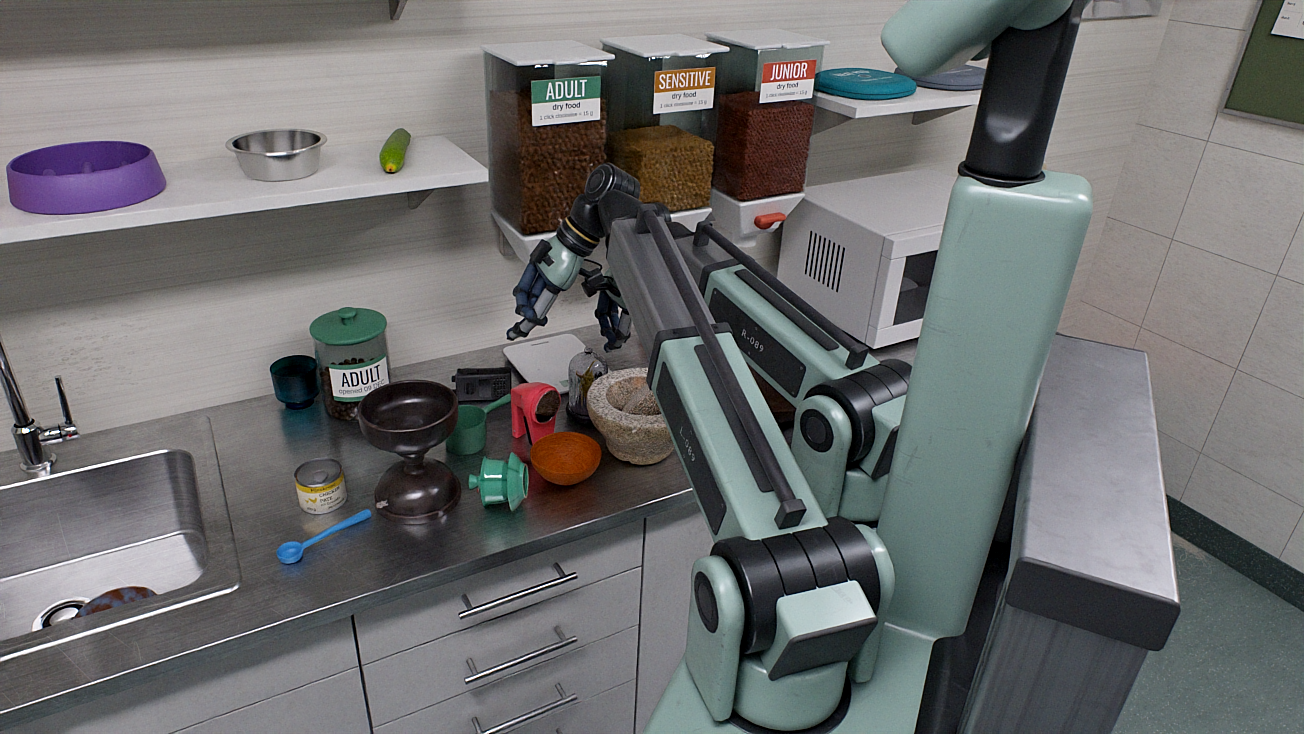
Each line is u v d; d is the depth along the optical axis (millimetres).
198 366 1585
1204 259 2530
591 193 1166
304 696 1294
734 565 765
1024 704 705
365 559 1275
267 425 1578
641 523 1483
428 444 1283
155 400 1575
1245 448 2538
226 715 1240
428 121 1588
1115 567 635
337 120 1511
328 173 1385
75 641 1126
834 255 1922
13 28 1242
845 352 1093
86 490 1461
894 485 863
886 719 826
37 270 1392
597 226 1178
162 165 1399
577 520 1366
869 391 1022
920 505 857
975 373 774
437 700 1435
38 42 1263
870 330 1869
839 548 775
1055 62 659
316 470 1364
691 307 943
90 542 1497
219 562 1258
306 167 1351
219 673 1202
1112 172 2678
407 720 1422
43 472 1434
